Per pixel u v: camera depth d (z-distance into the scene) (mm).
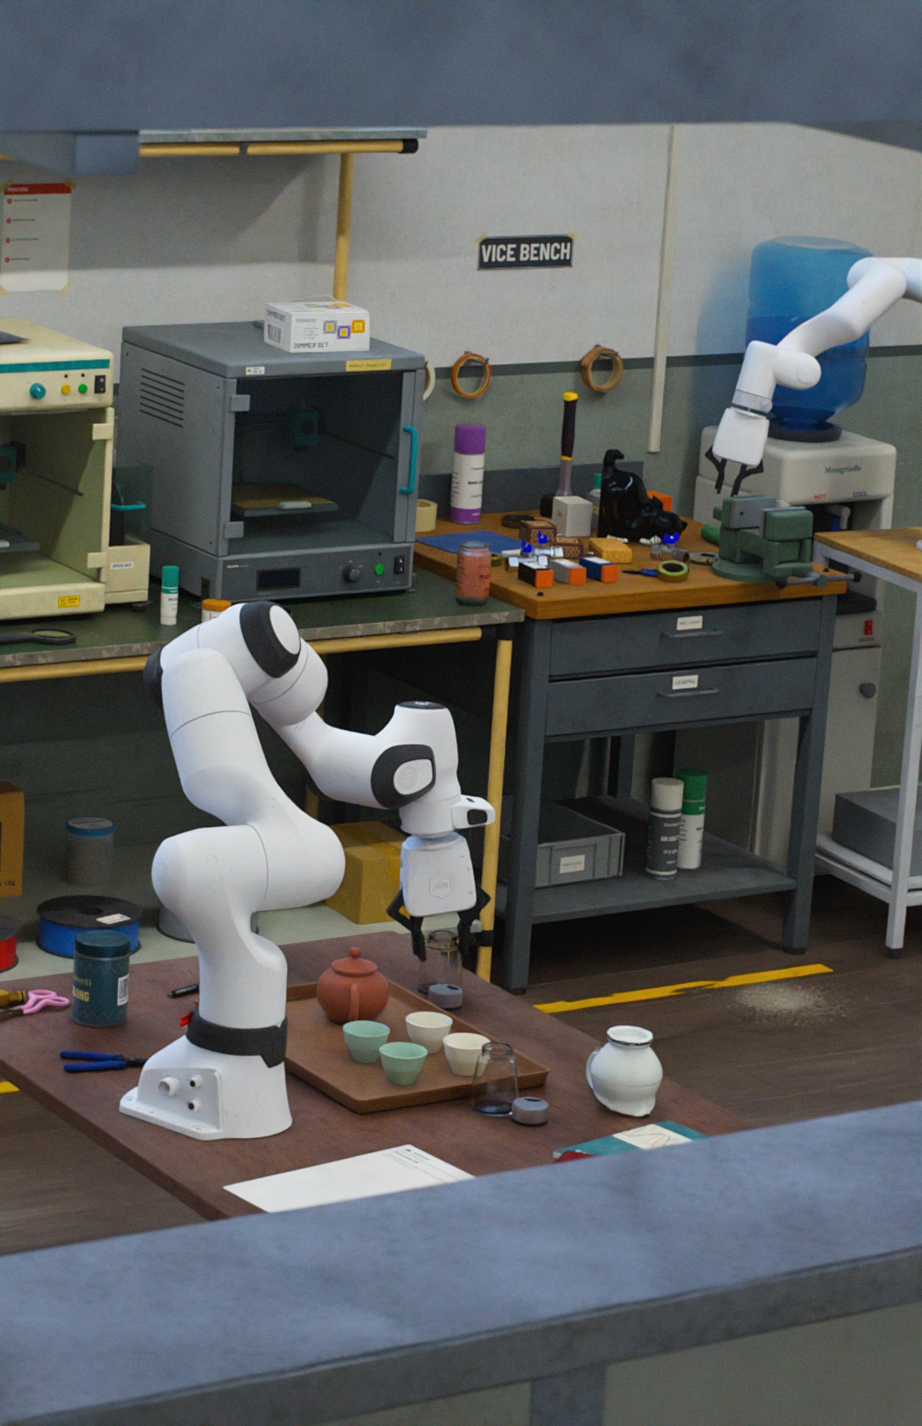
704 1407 1372
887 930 8799
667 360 9181
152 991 5937
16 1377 1249
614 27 1192
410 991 5938
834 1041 8254
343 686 8852
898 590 9692
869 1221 1417
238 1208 5152
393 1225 1387
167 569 7871
